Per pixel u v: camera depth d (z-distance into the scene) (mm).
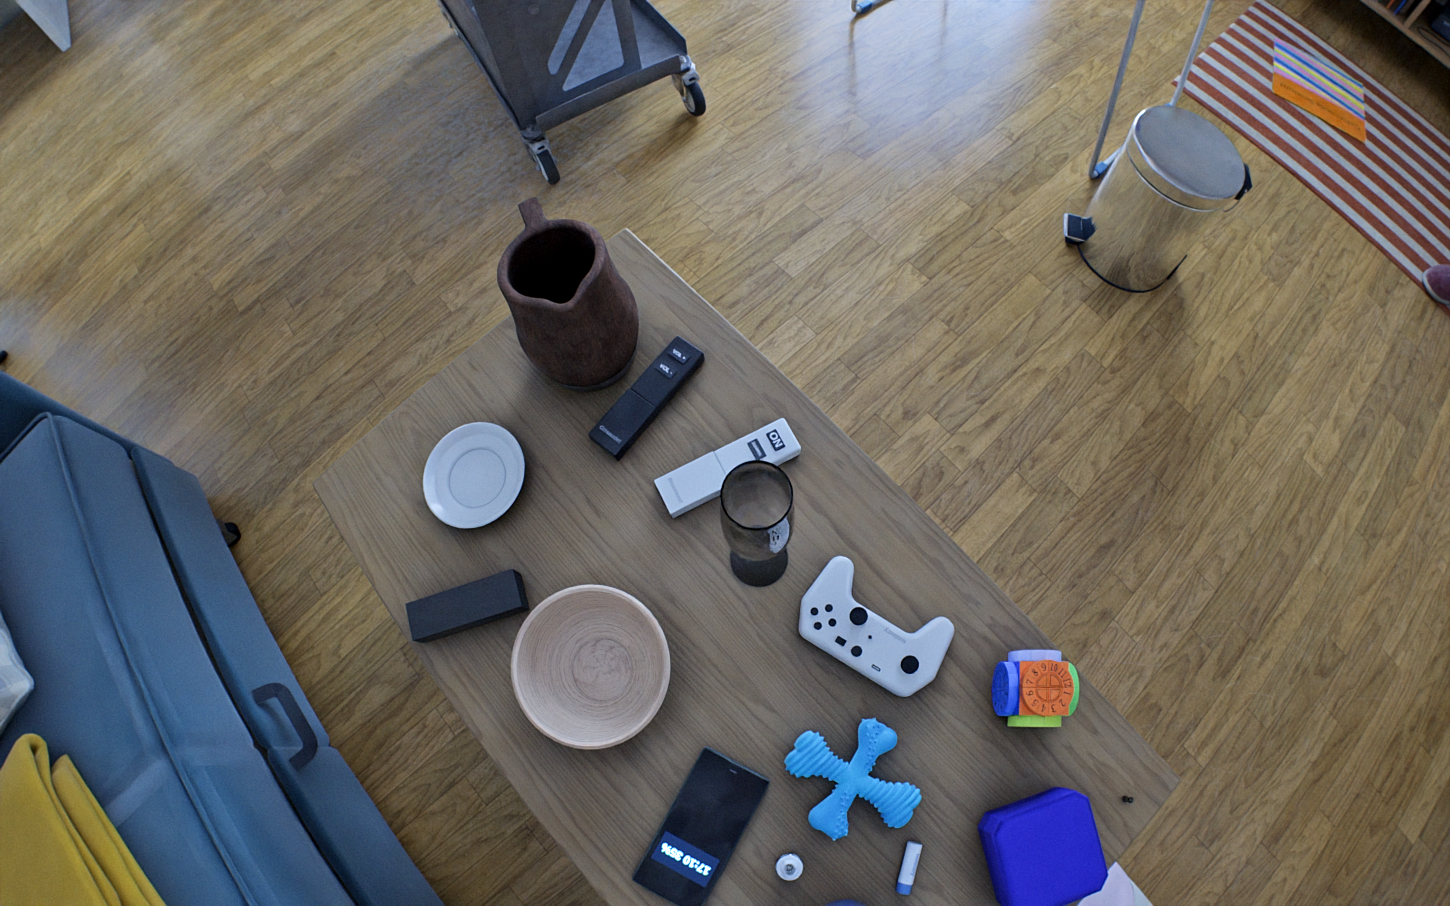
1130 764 610
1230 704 1000
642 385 745
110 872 541
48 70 1842
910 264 1299
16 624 679
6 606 687
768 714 647
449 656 675
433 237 1374
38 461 758
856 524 705
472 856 978
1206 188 984
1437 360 1197
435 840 987
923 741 631
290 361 1292
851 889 588
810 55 1513
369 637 1100
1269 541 1088
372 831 878
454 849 982
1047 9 1575
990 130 1417
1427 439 1136
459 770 1025
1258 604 1052
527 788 629
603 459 739
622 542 708
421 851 981
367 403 1249
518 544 711
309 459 1216
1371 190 1357
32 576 698
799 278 1295
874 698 647
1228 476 1132
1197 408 1179
